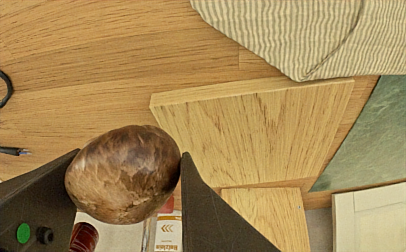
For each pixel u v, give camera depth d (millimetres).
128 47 186
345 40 161
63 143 303
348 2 141
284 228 369
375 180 416
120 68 203
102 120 262
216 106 216
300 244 352
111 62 197
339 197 442
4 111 248
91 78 211
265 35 169
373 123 262
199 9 155
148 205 82
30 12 152
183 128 242
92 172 67
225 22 162
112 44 182
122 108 245
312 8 149
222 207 56
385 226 419
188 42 183
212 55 193
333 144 303
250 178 339
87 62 196
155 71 206
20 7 147
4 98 222
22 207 56
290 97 206
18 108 244
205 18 160
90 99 234
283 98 207
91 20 164
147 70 205
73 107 243
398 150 321
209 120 232
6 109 245
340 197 442
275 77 208
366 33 153
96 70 204
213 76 211
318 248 506
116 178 69
